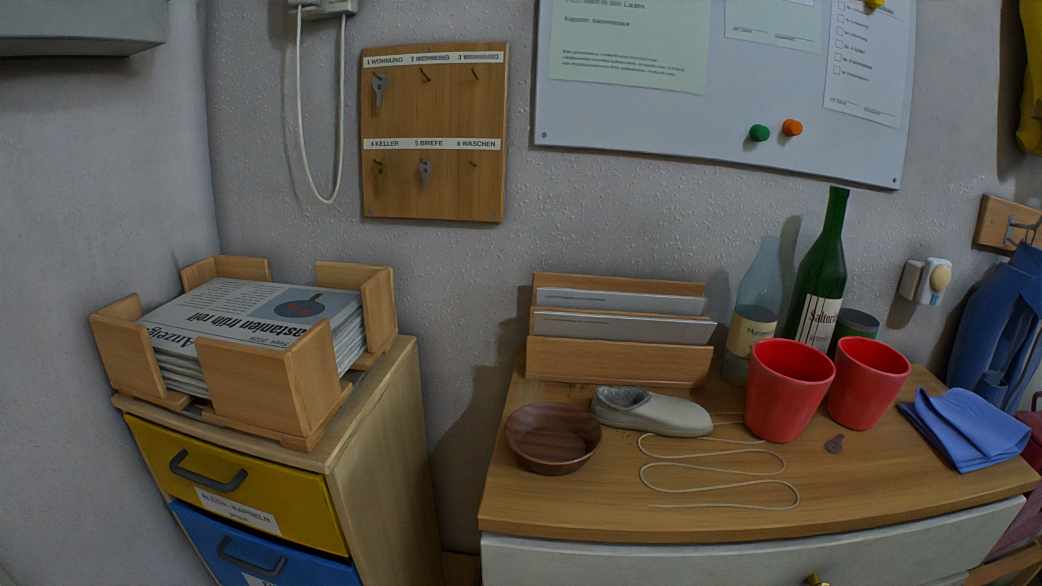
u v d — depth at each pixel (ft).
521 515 1.201
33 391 1.036
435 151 1.915
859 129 1.668
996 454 1.113
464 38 1.773
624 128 1.814
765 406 1.454
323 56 1.841
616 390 1.685
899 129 1.631
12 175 0.905
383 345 1.972
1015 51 1.352
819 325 1.705
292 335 1.549
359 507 1.567
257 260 2.064
